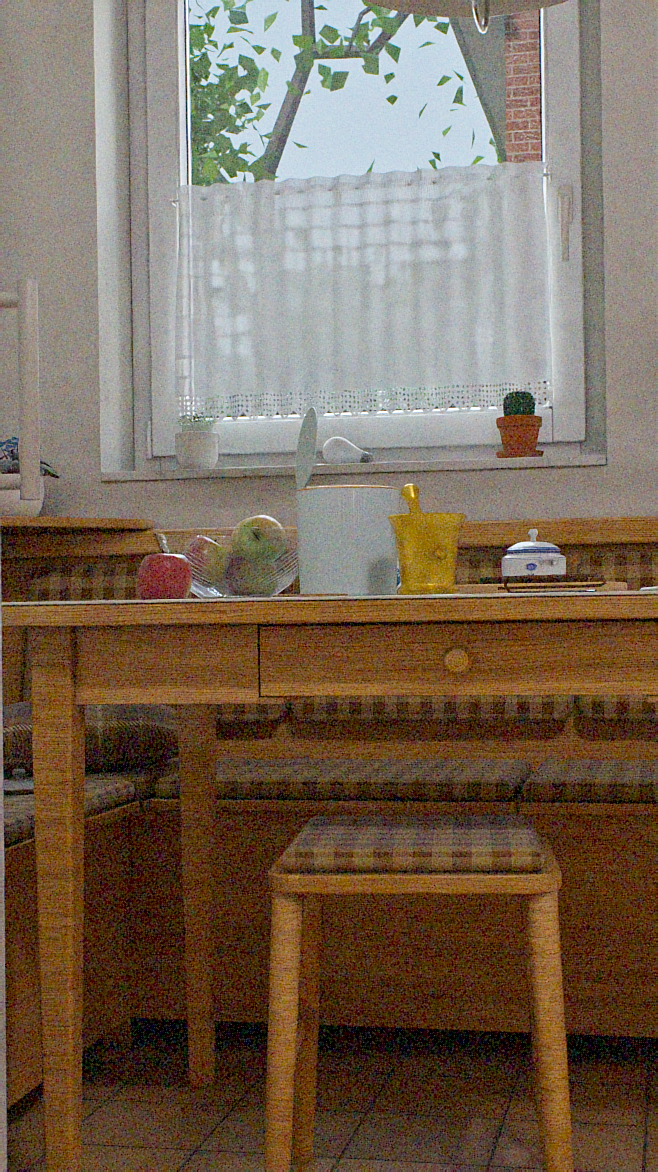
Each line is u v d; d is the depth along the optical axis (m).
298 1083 2.175
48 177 3.299
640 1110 2.389
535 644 1.861
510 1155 2.200
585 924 2.622
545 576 1.921
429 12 2.373
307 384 3.344
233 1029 2.885
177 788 2.720
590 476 3.071
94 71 3.282
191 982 2.545
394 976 2.685
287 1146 1.862
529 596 1.798
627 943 2.609
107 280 3.331
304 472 2.155
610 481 3.063
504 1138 2.271
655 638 1.834
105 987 2.671
